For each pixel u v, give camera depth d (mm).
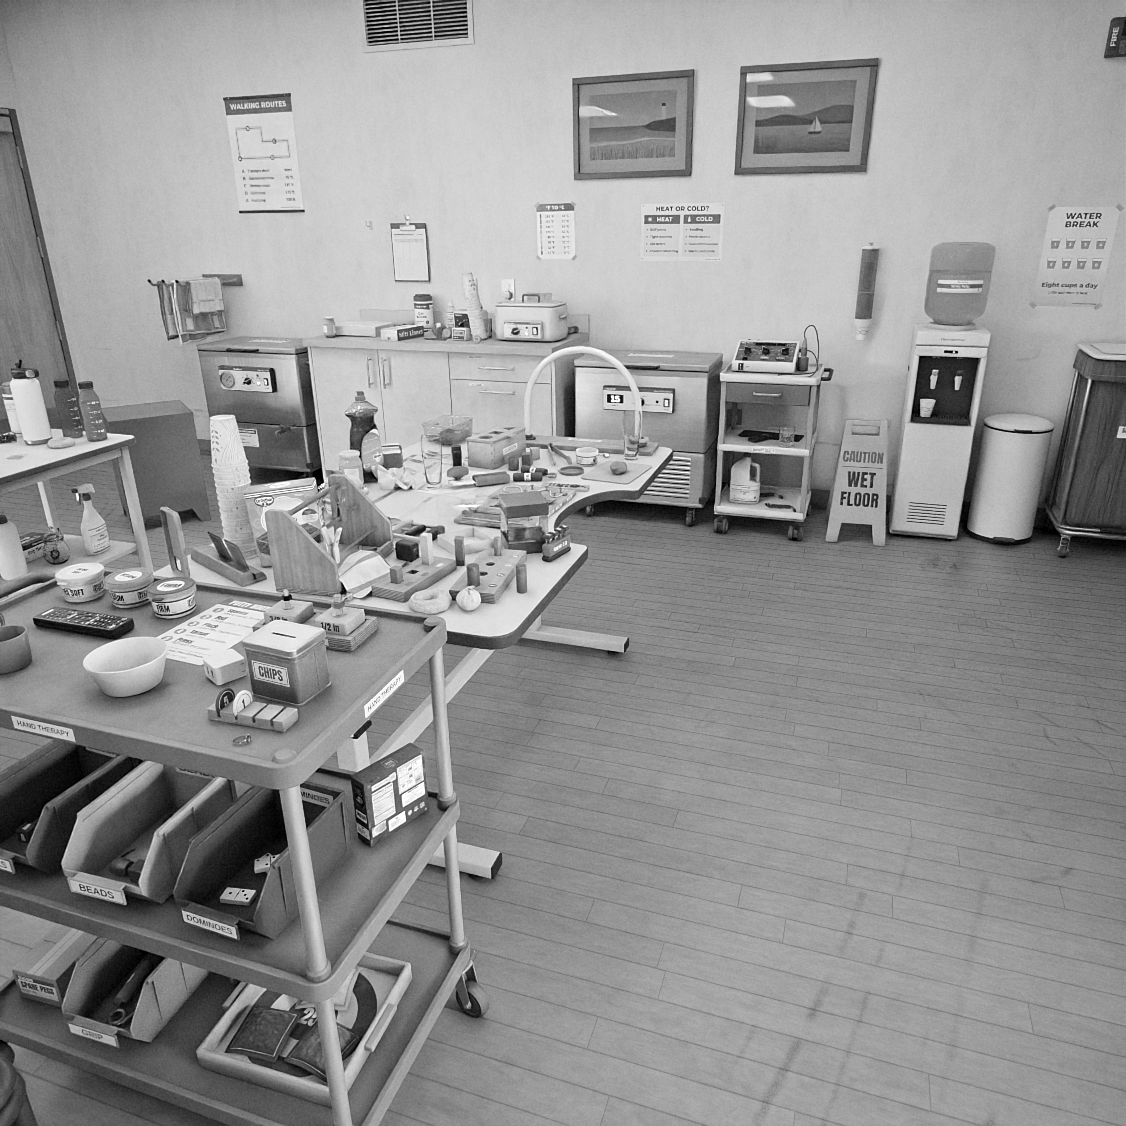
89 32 5082
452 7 4369
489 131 4535
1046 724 2668
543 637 3182
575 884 2051
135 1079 1423
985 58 3739
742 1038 1662
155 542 4289
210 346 4940
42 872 1405
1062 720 2688
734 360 4150
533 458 2810
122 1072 1431
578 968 1821
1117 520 3840
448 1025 1696
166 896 1343
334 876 1388
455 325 4714
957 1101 1539
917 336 3867
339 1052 1252
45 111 5373
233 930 1221
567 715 2750
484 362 4385
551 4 4221
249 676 1278
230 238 5267
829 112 3992
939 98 3844
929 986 1768
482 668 3044
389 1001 1525
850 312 4277
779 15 3929
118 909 1327
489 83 4448
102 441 3179
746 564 3924
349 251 5040
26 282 5581
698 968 1818
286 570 1815
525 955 1855
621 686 2916
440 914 1968
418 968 1637
